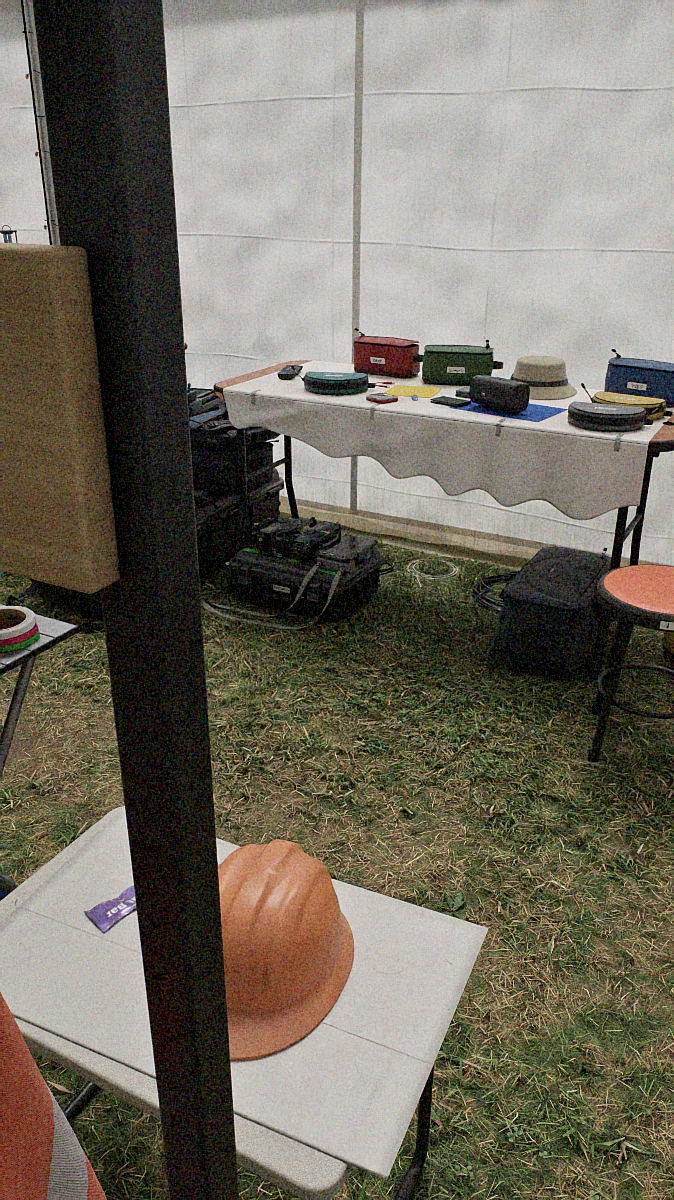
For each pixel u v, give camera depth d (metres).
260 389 2.982
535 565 2.911
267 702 2.613
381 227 3.305
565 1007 1.652
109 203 0.242
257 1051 1.037
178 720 0.314
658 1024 1.620
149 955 0.364
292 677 2.748
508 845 2.056
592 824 2.125
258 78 3.317
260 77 3.312
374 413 2.758
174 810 0.324
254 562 3.133
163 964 0.362
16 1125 0.400
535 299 3.142
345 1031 1.071
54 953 1.176
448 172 3.124
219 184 3.548
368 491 3.742
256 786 2.251
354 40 3.110
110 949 1.182
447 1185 1.357
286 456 3.457
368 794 2.221
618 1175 1.373
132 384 0.261
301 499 3.914
